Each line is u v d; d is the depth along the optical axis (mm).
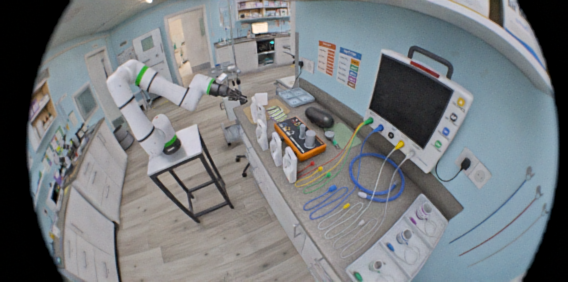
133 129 556
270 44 3804
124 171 1668
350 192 620
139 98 3088
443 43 320
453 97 282
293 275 1061
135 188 1523
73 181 493
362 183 648
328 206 581
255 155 1034
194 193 1581
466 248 365
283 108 1048
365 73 698
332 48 803
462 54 275
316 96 1098
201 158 967
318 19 780
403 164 665
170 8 2222
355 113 844
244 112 1022
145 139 612
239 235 1299
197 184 1667
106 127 1318
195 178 1724
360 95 785
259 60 4382
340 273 403
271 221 1412
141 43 2159
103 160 1138
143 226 1191
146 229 1177
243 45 3433
